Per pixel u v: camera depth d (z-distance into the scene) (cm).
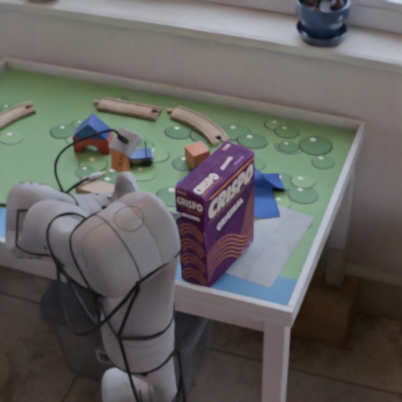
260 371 236.1
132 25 219.3
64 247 107.5
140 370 123.1
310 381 233.2
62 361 239.9
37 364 239.3
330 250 230.9
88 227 102.6
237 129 213.6
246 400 229.3
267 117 216.9
